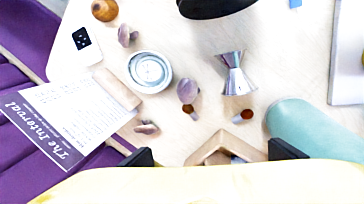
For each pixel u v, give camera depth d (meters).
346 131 0.146
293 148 0.078
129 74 0.329
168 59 0.312
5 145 0.570
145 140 0.417
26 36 0.757
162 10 0.274
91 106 0.290
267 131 0.315
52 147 0.196
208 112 0.335
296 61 0.247
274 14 0.228
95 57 0.340
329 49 0.224
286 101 0.251
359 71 0.213
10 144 0.581
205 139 0.365
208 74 0.303
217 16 0.244
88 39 0.326
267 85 0.279
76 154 0.213
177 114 0.358
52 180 0.582
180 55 0.302
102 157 0.775
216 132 0.344
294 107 0.222
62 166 0.189
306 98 0.266
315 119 0.176
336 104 0.241
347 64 0.214
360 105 0.242
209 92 0.317
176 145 0.395
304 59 0.242
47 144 0.194
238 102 0.308
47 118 0.216
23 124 0.187
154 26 0.291
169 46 0.300
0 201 0.461
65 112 0.244
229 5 0.208
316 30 0.219
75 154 0.212
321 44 0.225
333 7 0.201
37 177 0.564
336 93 0.234
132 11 0.289
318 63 0.237
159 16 0.281
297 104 0.227
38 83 0.861
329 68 0.235
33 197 0.512
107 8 0.273
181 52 0.299
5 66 0.789
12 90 0.727
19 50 0.815
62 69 0.399
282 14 0.224
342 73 0.220
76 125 0.244
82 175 0.052
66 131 0.225
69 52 0.370
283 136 0.195
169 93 0.342
